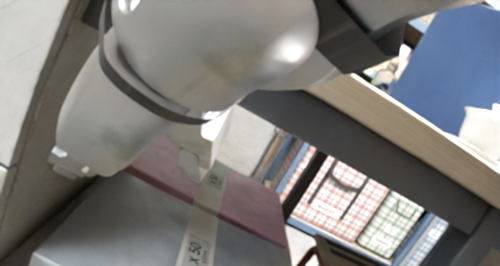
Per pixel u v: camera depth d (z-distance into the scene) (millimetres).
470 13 585
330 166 1964
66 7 246
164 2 68
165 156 784
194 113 133
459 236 333
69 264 354
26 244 383
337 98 259
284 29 63
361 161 302
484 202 313
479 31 570
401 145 268
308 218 2047
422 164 303
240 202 770
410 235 2215
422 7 51
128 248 435
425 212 2189
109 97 108
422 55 638
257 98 289
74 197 518
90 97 108
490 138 441
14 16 246
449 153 269
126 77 102
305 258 845
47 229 427
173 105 109
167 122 116
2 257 342
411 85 643
